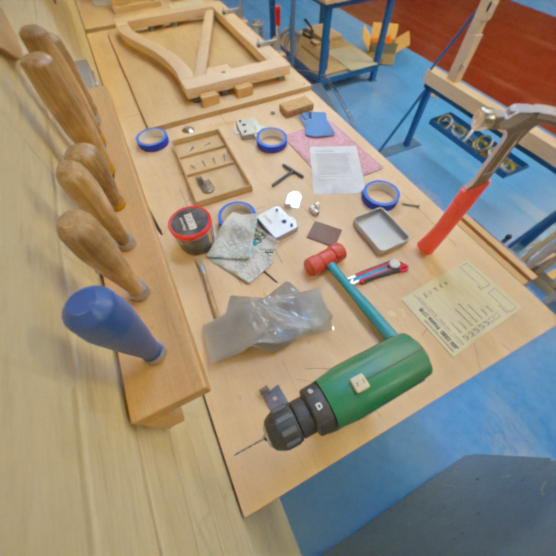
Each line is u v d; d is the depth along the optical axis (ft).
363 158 2.822
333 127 3.105
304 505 3.724
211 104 3.265
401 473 3.893
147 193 2.612
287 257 2.221
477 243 2.276
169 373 0.754
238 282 2.107
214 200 2.516
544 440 4.081
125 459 0.640
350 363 1.055
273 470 1.502
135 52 4.036
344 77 8.975
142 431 0.776
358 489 3.806
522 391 4.426
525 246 5.859
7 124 0.757
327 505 3.721
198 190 2.603
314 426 0.978
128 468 0.637
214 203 2.537
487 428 4.167
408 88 9.289
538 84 9.344
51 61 0.835
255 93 3.414
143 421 0.718
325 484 3.838
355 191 2.595
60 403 0.513
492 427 4.173
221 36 4.298
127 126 3.179
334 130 3.075
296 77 3.610
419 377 1.034
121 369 0.762
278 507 3.204
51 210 0.798
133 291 0.816
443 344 1.844
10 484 0.364
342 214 2.453
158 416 0.745
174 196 2.589
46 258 0.669
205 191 2.582
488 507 2.410
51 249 0.709
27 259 0.596
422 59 10.361
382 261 2.193
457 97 5.820
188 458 1.038
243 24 4.081
